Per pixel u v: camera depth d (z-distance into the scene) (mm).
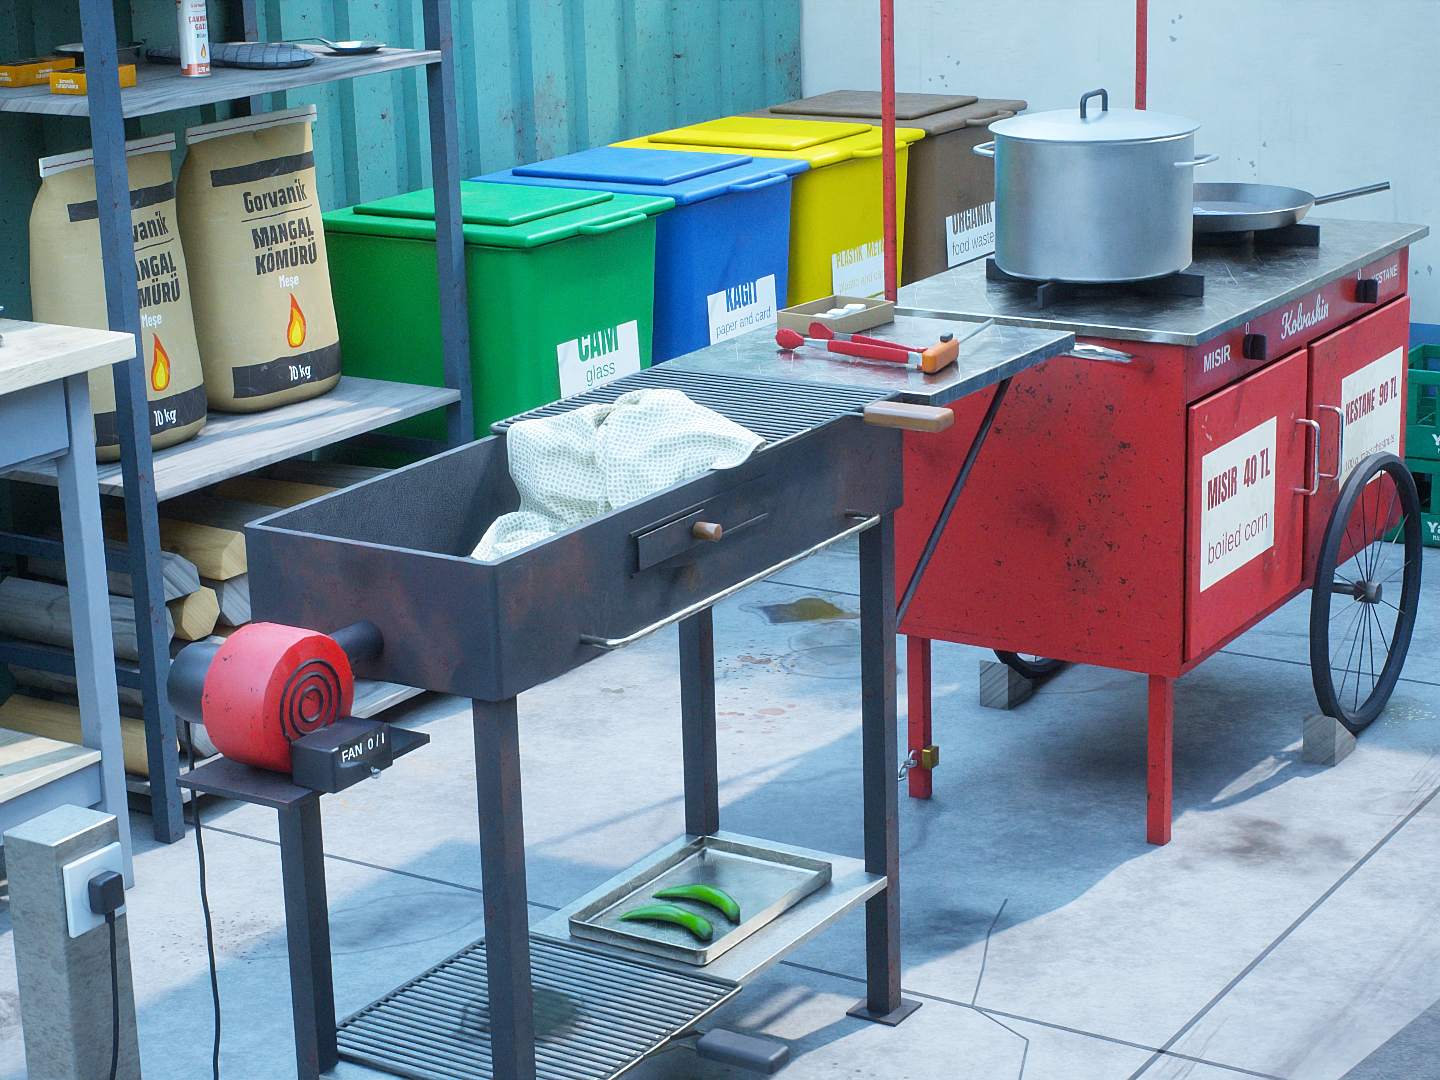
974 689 5404
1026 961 4221
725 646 5699
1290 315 4721
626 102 6534
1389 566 6094
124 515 5053
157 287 4834
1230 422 4528
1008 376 4007
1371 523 5150
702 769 4122
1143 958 4219
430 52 5088
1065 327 4440
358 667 3239
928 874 4548
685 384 3880
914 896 4465
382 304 5433
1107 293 4628
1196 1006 4059
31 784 4377
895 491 3851
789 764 5045
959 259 6645
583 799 4910
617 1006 3591
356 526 3443
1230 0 6508
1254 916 4354
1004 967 4203
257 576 3289
